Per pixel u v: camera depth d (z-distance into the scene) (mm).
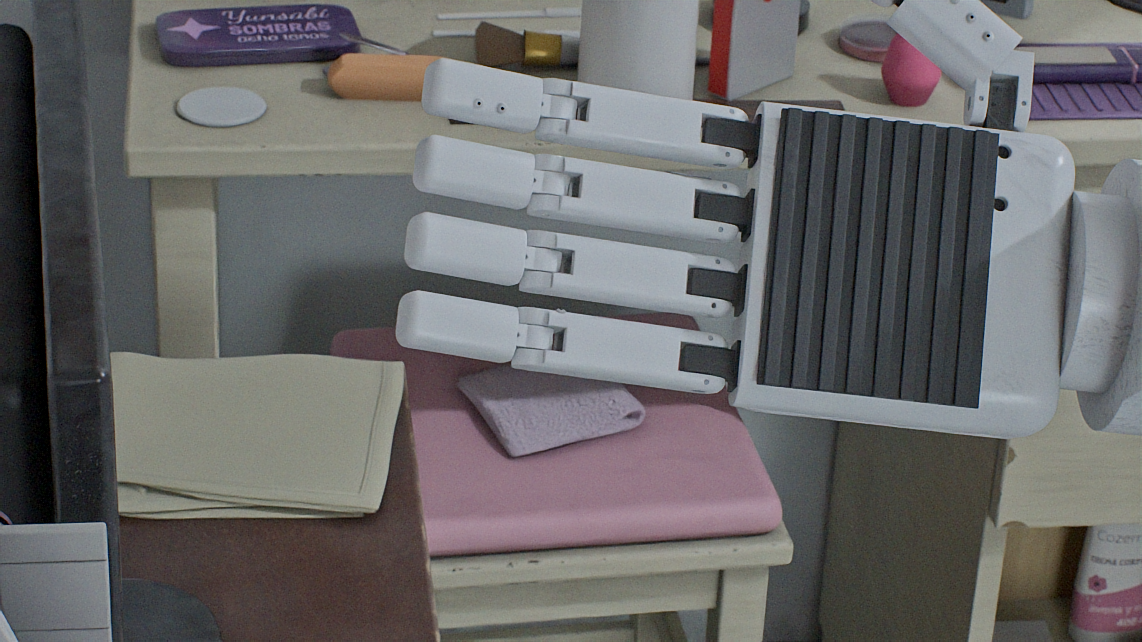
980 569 1923
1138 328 679
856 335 685
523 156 685
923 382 686
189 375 1553
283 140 1667
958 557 1974
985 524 1904
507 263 680
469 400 1969
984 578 1927
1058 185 699
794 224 690
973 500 1931
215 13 1804
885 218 692
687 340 690
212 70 1755
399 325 673
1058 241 698
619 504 1856
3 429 990
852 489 2309
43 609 722
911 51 1730
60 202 1041
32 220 1101
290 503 1443
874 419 697
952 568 1991
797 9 1763
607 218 691
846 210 690
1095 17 1900
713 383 691
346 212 2223
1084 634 2401
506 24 1843
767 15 1741
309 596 1380
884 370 684
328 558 1411
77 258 1001
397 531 1436
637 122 695
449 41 1813
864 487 2265
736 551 1871
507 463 1896
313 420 1514
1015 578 2455
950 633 2000
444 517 1833
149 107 1701
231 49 1756
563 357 682
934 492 2038
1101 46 1847
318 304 2262
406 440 1517
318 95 1728
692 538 1877
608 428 1934
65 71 1148
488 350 676
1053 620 2440
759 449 2385
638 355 687
